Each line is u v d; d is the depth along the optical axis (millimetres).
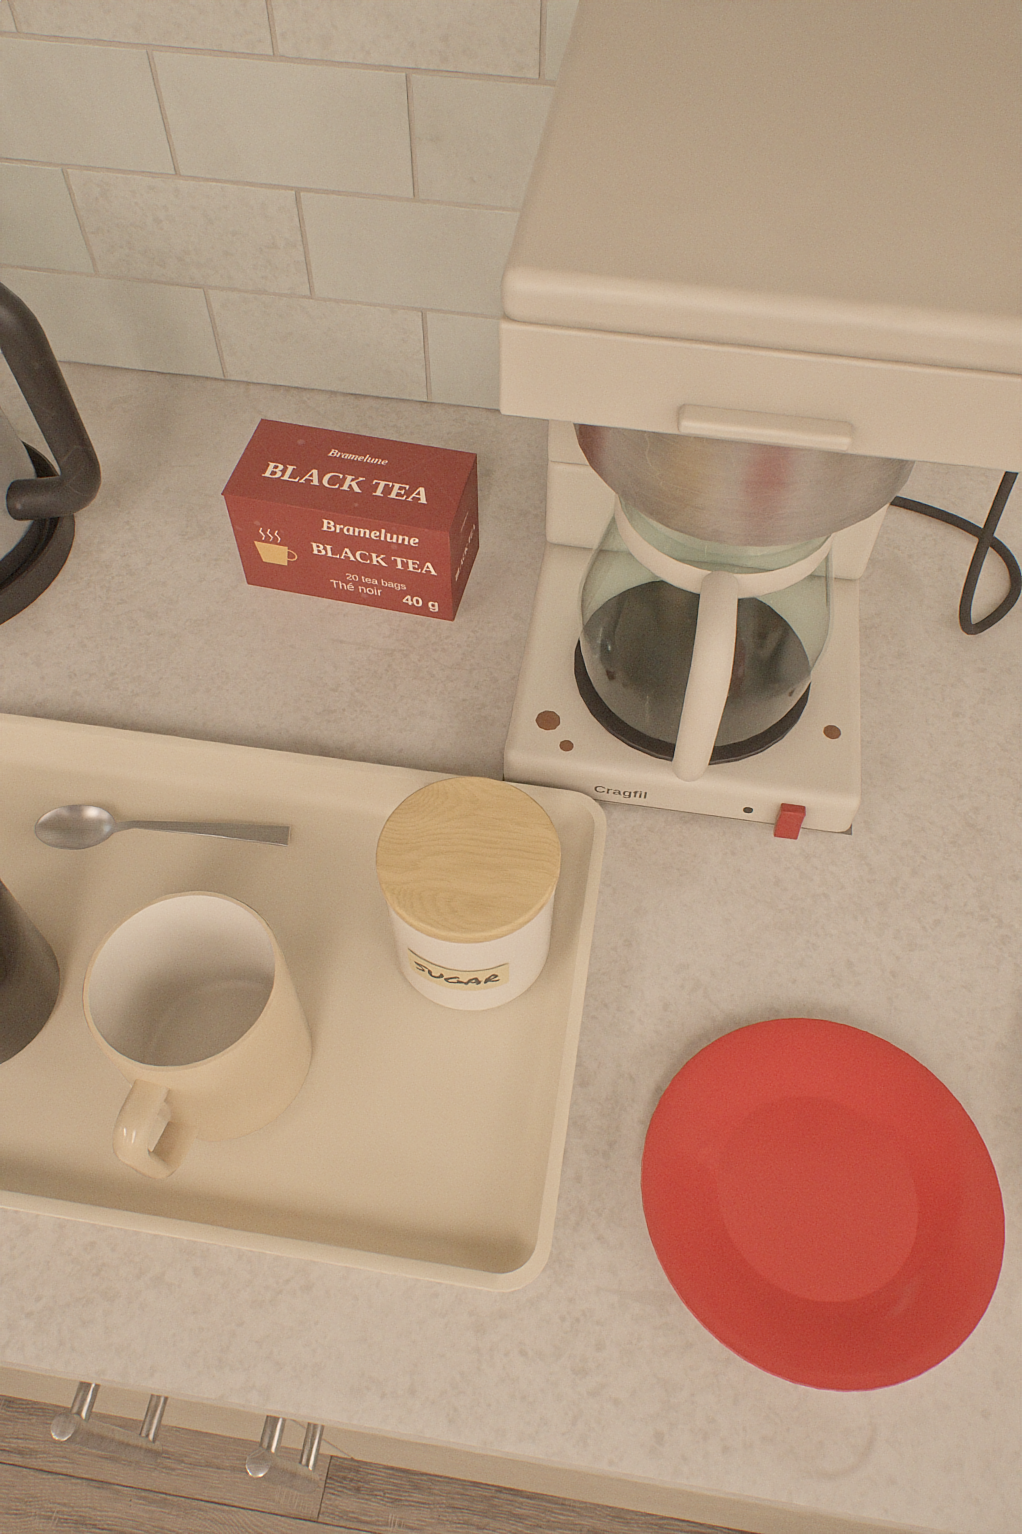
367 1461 1253
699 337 387
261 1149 537
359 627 716
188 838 630
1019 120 437
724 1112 541
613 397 411
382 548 679
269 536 693
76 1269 509
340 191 713
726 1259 506
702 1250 505
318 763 629
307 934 598
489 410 831
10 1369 851
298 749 665
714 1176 527
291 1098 539
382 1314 500
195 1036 558
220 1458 1253
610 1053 566
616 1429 477
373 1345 494
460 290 755
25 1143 538
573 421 423
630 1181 533
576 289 380
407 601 713
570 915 601
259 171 709
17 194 747
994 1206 512
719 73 455
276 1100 525
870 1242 513
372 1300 503
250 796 644
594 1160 538
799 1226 516
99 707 680
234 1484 1240
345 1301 503
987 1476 469
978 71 458
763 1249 510
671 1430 477
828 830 624
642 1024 575
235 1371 487
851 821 619
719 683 497
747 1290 498
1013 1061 566
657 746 616
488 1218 521
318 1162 534
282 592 732
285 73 658
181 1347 492
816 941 601
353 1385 485
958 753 668
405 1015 575
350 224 728
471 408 832
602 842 604
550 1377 487
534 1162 531
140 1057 541
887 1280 504
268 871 619
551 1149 516
